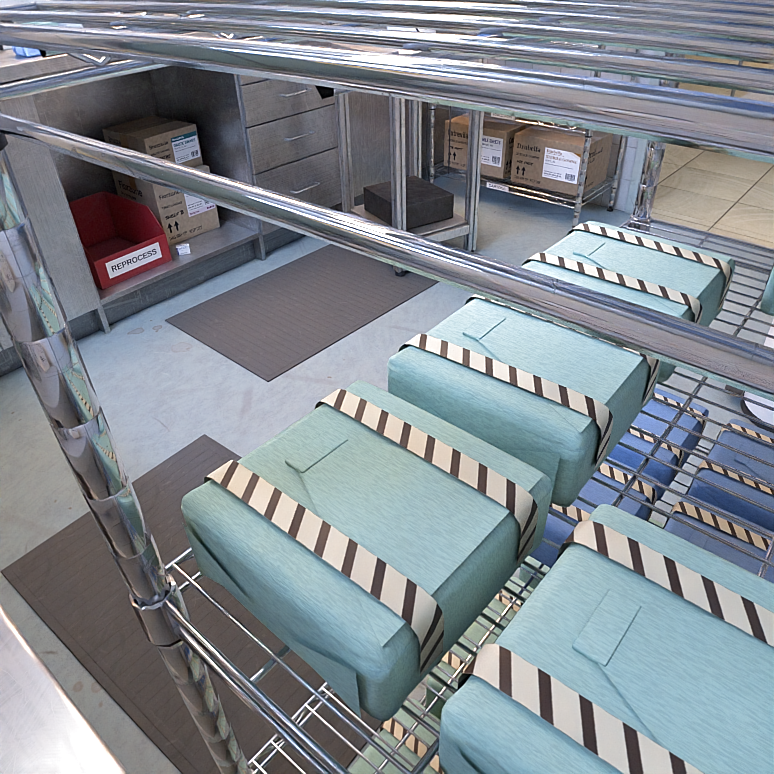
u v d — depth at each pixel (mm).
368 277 2477
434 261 97
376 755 785
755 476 789
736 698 257
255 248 2626
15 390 1937
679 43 100
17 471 1639
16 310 254
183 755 1052
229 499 360
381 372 1962
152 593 379
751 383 73
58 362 274
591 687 265
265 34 127
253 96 2264
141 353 2087
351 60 89
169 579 395
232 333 2165
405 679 308
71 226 1934
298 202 116
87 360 2063
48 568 1377
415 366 465
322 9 145
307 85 2434
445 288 2397
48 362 272
